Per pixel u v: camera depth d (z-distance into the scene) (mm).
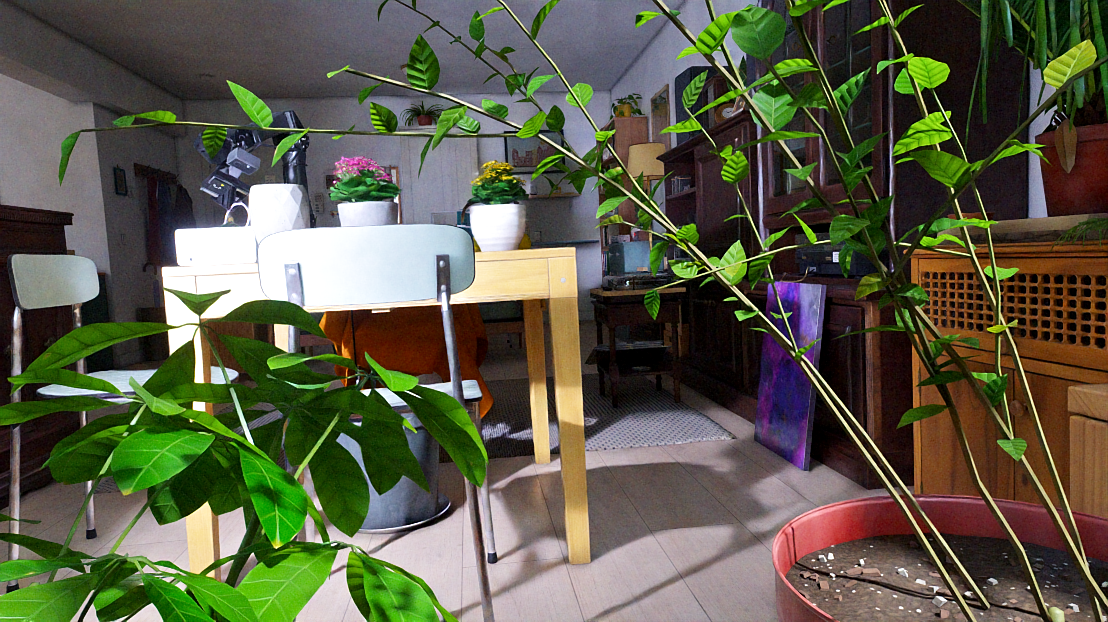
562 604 1525
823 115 2474
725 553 1736
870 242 201
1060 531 243
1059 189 1344
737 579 1599
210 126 253
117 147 6129
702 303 3553
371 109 253
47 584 292
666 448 2673
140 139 6573
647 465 2474
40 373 381
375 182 1625
